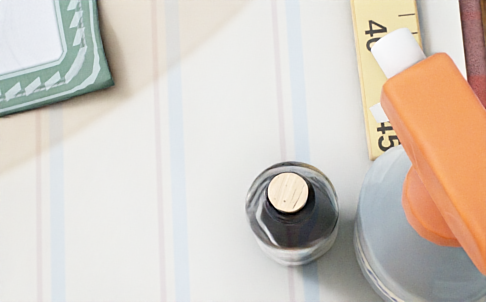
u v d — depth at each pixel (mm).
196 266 481
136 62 506
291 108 494
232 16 507
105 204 492
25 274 488
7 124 506
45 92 503
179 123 497
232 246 482
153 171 493
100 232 489
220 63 502
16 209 495
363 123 489
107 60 508
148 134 498
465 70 490
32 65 508
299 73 497
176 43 507
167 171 493
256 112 495
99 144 499
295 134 491
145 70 505
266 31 504
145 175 493
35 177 498
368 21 492
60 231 491
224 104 497
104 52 509
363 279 472
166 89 502
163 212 488
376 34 490
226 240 482
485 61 493
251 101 496
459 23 495
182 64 504
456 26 495
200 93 500
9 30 515
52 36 510
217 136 494
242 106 496
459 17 496
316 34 501
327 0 504
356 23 492
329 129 490
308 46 500
